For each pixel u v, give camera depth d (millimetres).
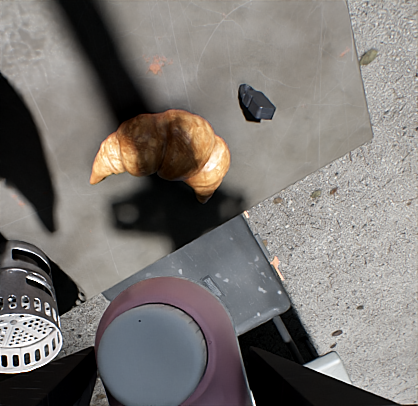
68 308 614
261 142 503
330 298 2378
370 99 1621
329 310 2449
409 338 2842
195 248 1088
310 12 420
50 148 455
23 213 499
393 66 1553
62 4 373
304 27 428
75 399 131
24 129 436
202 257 1114
